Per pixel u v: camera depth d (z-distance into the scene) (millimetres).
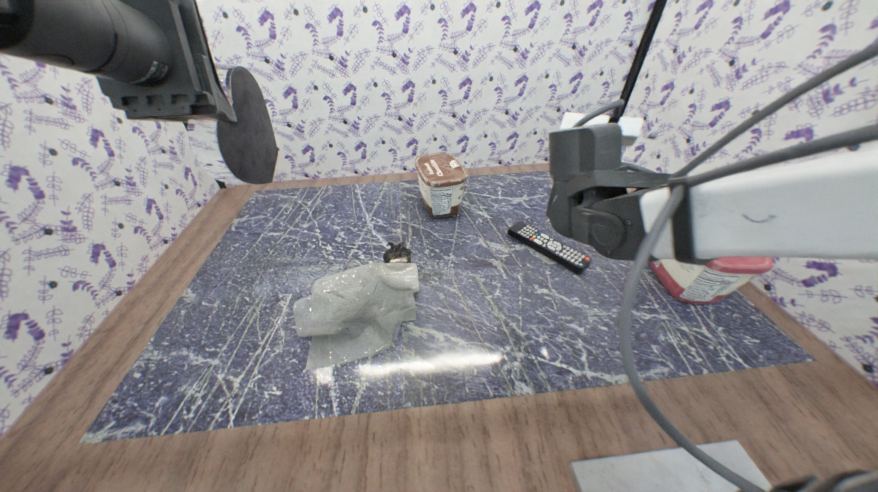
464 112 859
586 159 293
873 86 408
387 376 460
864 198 139
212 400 439
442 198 726
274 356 490
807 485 222
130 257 614
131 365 485
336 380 457
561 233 343
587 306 551
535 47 767
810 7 464
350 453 385
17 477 373
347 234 732
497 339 504
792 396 423
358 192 884
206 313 560
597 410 417
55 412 432
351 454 384
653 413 198
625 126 356
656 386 439
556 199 331
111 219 581
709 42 623
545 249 643
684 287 534
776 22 508
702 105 649
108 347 511
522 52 772
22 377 433
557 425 404
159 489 361
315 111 819
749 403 418
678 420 404
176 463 381
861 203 140
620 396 430
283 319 546
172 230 727
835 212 148
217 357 491
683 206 205
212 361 486
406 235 724
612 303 555
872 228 139
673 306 546
